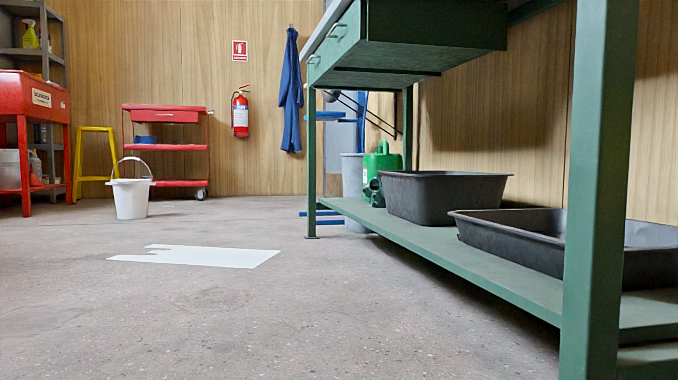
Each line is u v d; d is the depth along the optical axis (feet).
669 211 3.073
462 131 5.831
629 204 3.384
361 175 7.267
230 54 13.905
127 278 4.589
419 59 4.832
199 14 13.585
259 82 14.192
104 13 12.961
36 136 11.706
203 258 5.480
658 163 3.147
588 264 1.422
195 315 3.523
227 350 2.886
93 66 13.014
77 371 2.595
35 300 3.874
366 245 6.381
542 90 4.311
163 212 10.100
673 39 3.025
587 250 1.425
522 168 4.630
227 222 8.585
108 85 13.153
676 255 2.062
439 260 2.817
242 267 5.062
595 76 1.382
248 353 2.843
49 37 12.353
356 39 4.022
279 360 2.747
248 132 13.868
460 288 4.287
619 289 1.440
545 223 3.500
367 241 6.688
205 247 6.165
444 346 2.962
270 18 14.100
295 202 12.499
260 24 14.043
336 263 5.283
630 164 3.369
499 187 4.041
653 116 3.179
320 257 5.598
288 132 14.036
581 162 1.444
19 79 8.871
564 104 4.028
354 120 8.923
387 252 5.913
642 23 3.252
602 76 1.360
